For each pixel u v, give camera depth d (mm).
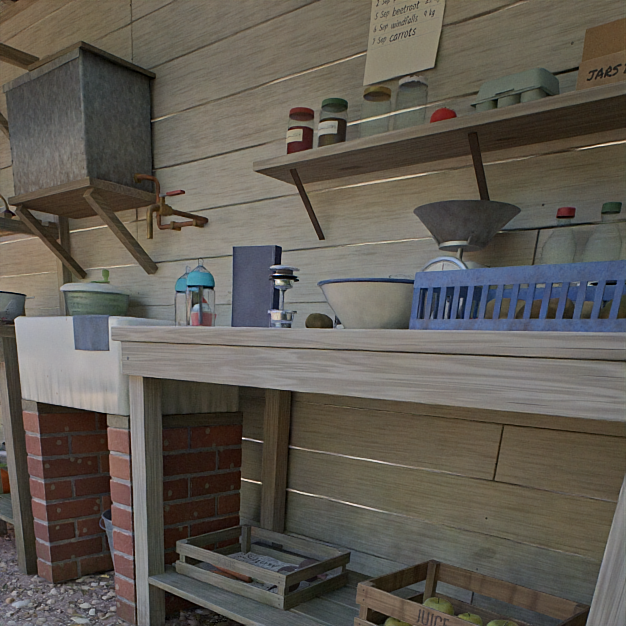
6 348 2024
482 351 957
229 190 1988
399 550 1879
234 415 1968
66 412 2082
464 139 1376
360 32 1583
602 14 1249
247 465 2230
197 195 2084
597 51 1157
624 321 839
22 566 2312
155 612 1827
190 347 1397
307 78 1713
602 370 857
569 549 1543
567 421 1475
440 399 1027
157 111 2112
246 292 1446
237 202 1978
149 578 1768
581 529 1513
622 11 1227
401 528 1856
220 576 1688
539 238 1421
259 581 1714
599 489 1463
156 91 2093
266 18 1753
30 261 2859
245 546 1974
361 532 1959
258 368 1277
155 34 2038
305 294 1888
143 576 1783
